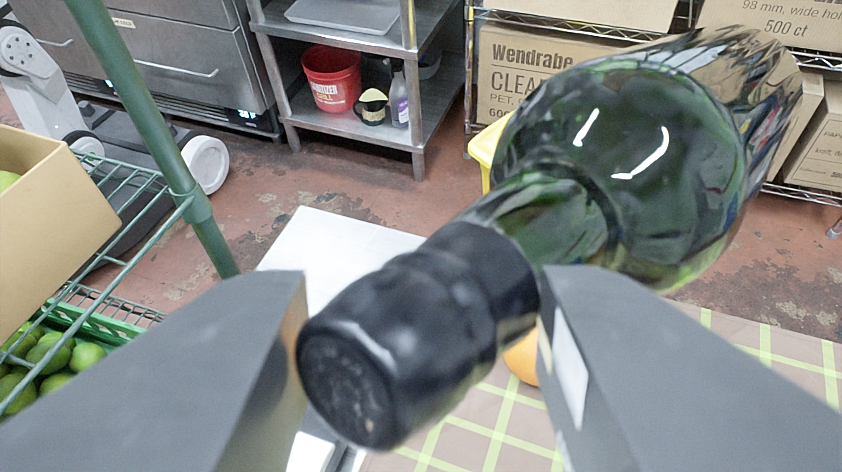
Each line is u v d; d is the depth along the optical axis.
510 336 0.105
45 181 0.463
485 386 0.532
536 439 0.498
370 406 0.086
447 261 0.099
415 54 1.551
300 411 0.102
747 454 0.063
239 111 1.995
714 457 0.062
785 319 1.545
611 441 0.070
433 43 2.268
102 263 1.700
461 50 2.245
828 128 1.498
